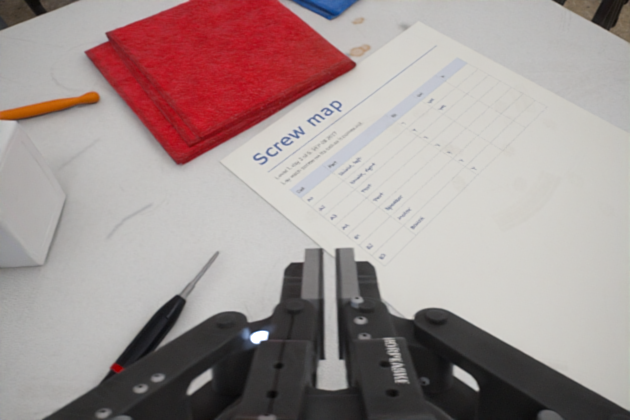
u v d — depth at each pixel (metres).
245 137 0.353
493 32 0.420
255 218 0.314
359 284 0.163
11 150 0.261
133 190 0.326
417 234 0.306
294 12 0.436
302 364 0.111
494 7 0.440
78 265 0.295
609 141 0.349
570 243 0.302
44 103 0.360
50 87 0.382
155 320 0.263
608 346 0.266
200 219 0.313
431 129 0.356
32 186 0.281
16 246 0.270
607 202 0.319
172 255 0.299
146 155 0.343
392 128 0.356
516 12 0.436
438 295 0.283
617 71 0.392
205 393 0.139
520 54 0.404
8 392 0.253
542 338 0.268
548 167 0.336
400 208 0.317
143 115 0.357
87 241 0.304
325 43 0.397
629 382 0.255
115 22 0.428
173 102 0.358
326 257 0.298
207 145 0.342
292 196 0.322
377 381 0.106
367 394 0.102
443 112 0.365
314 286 0.155
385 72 0.390
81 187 0.328
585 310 0.277
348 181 0.329
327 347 0.266
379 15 0.434
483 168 0.335
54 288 0.286
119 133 0.355
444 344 0.125
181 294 0.276
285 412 0.098
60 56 0.403
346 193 0.324
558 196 0.322
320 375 0.258
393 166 0.336
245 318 0.138
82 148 0.347
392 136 0.352
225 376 0.135
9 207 0.259
